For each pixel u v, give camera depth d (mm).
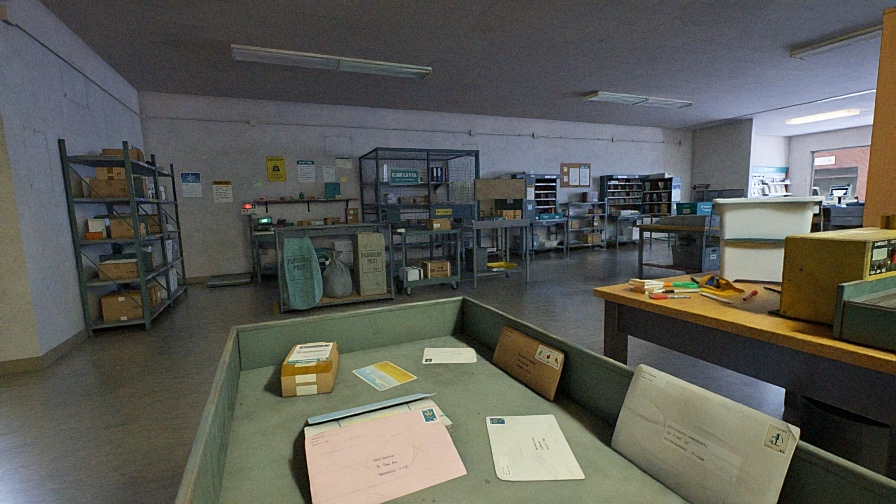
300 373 891
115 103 5113
